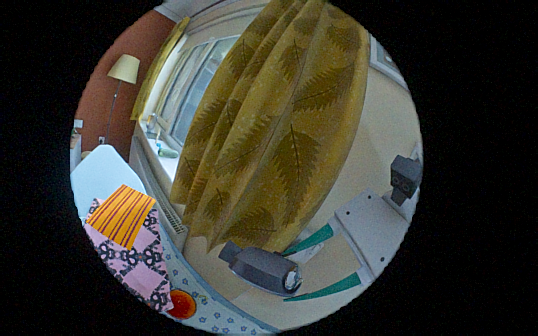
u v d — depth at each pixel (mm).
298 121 262
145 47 780
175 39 723
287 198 257
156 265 177
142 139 958
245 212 323
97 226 132
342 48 182
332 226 139
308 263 256
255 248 140
